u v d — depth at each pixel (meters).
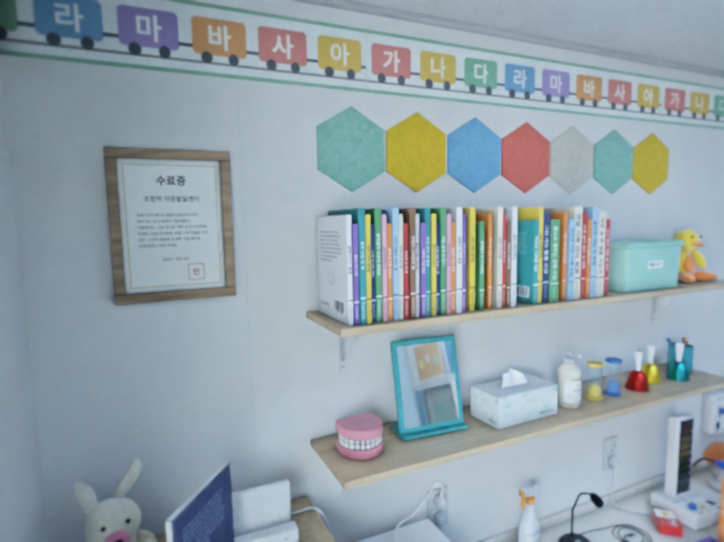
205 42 1.073
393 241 1.075
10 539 0.785
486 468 1.543
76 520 1.057
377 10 1.207
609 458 1.778
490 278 1.204
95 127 1.001
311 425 1.272
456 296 1.158
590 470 1.755
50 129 0.969
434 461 1.151
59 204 0.987
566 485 1.708
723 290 1.995
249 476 1.213
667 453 1.748
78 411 1.038
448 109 1.355
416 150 1.314
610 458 1.775
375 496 1.377
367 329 1.041
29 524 0.903
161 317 1.090
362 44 1.229
